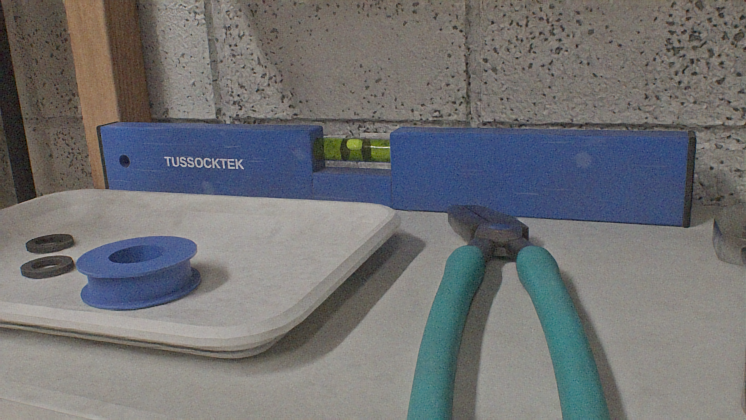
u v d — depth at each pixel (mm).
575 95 450
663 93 429
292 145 465
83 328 266
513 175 418
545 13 444
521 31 452
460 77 476
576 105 451
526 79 459
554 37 445
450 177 432
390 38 487
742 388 224
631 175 394
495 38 460
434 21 472
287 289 324
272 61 528
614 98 441
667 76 426
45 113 630
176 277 321
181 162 501
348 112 515
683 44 418
